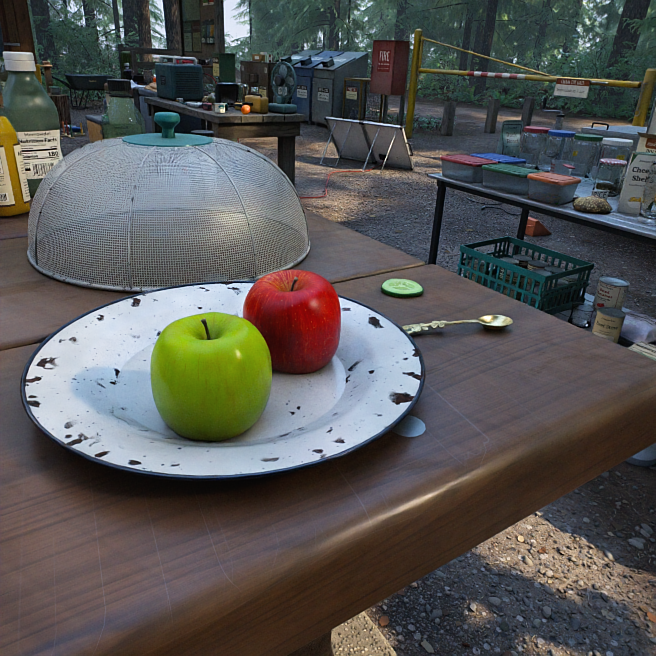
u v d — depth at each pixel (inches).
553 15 955.53
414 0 1013.10
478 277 90.69
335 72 359.16
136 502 11.90
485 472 13.72
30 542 10.83
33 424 14.18
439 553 13.56
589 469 16.64
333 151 290.36
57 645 9.04
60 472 12.64
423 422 14.98
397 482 12.83
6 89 32.17
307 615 11.49
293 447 12.73
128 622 9.52
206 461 12.12
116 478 12.54
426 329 19.59
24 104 32.47
